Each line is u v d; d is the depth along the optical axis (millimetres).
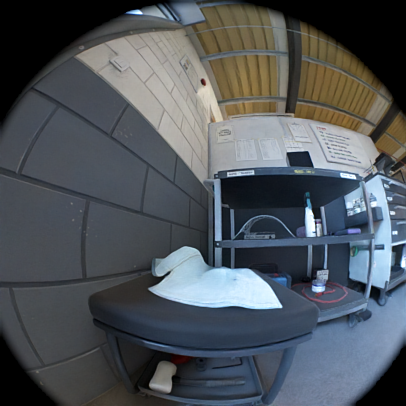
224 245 517
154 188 488
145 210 442
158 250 508
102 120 213
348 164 733
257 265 630
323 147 850
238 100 2258
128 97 265
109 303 139
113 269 299
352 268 613
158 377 165
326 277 675
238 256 1071
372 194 353
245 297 174
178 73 547
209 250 1154
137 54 165
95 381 95
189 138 811
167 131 546
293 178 485
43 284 105
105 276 273
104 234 282
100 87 145
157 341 131
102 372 137
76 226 203
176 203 657
